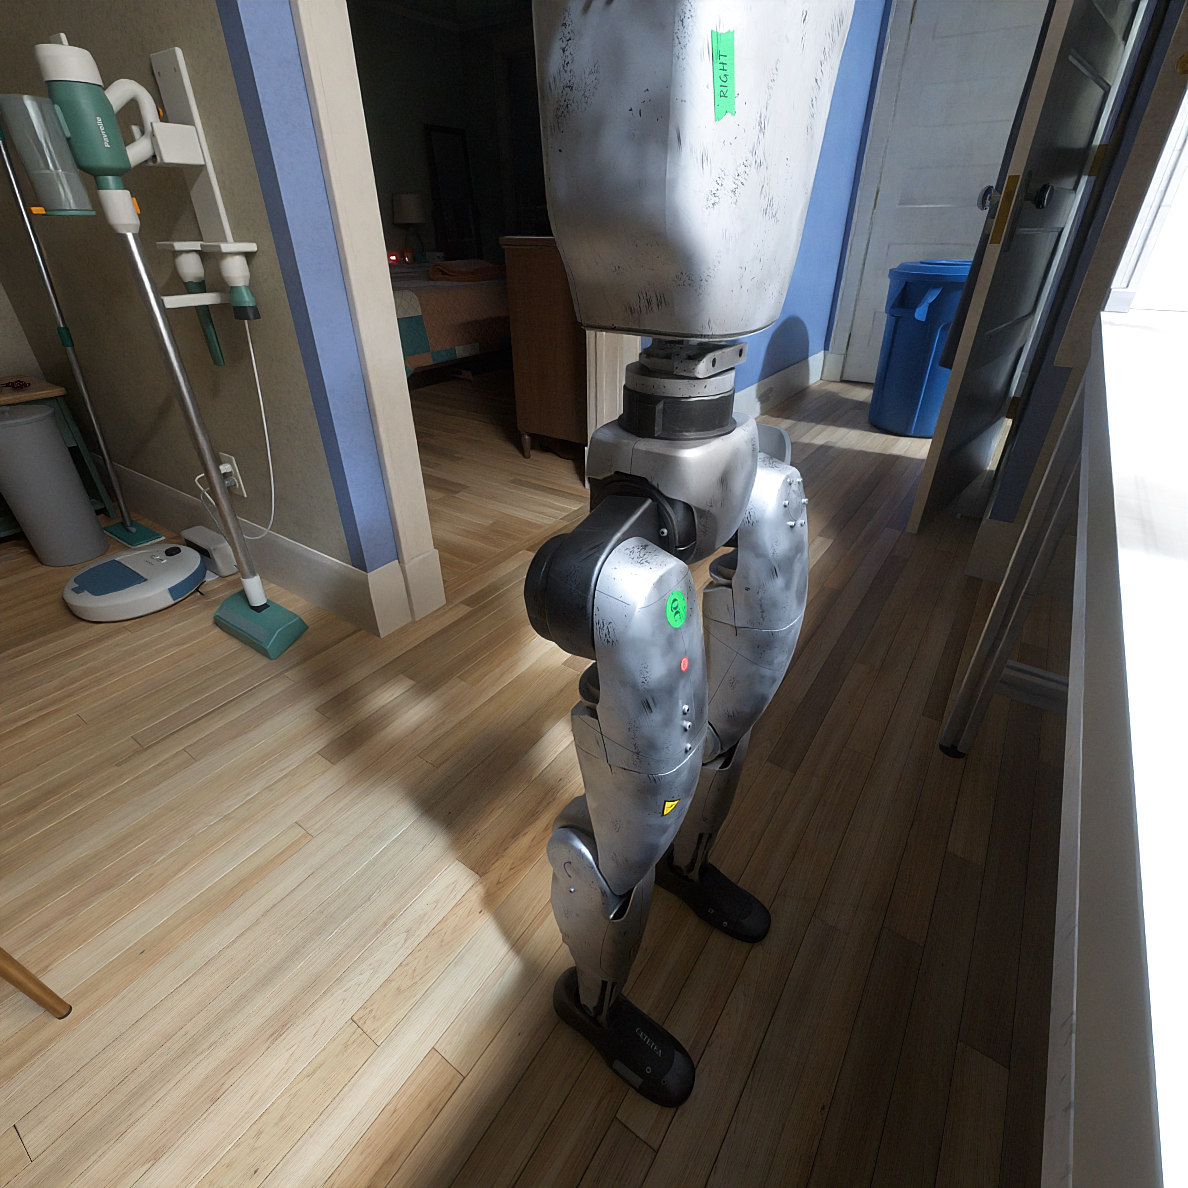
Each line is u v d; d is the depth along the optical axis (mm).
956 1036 786
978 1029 793
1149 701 150
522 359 2476
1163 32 1191
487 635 1554
